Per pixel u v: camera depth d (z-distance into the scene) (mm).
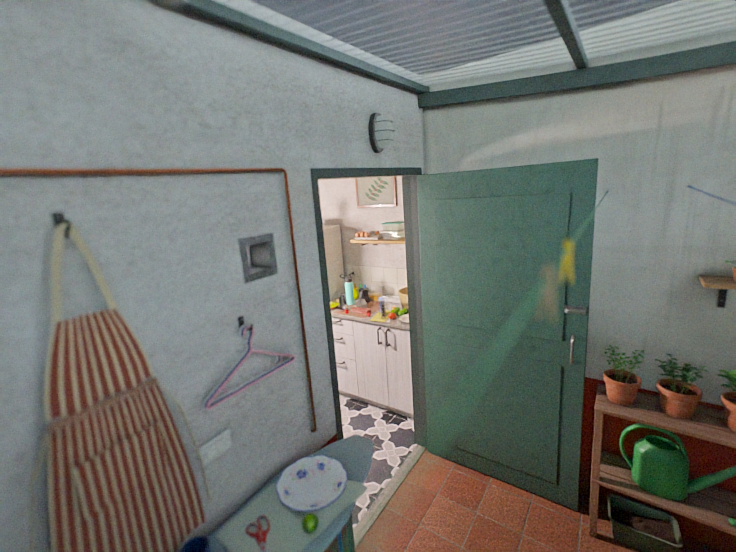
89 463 904
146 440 1009
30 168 798
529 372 2141
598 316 2003
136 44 971
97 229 924
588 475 2223
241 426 1329
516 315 2113
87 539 926
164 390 1060
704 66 1531
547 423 2144
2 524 826
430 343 2506
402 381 3035
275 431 1468
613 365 2014
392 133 2047
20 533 851
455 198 2180
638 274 1858
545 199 1893
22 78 800
